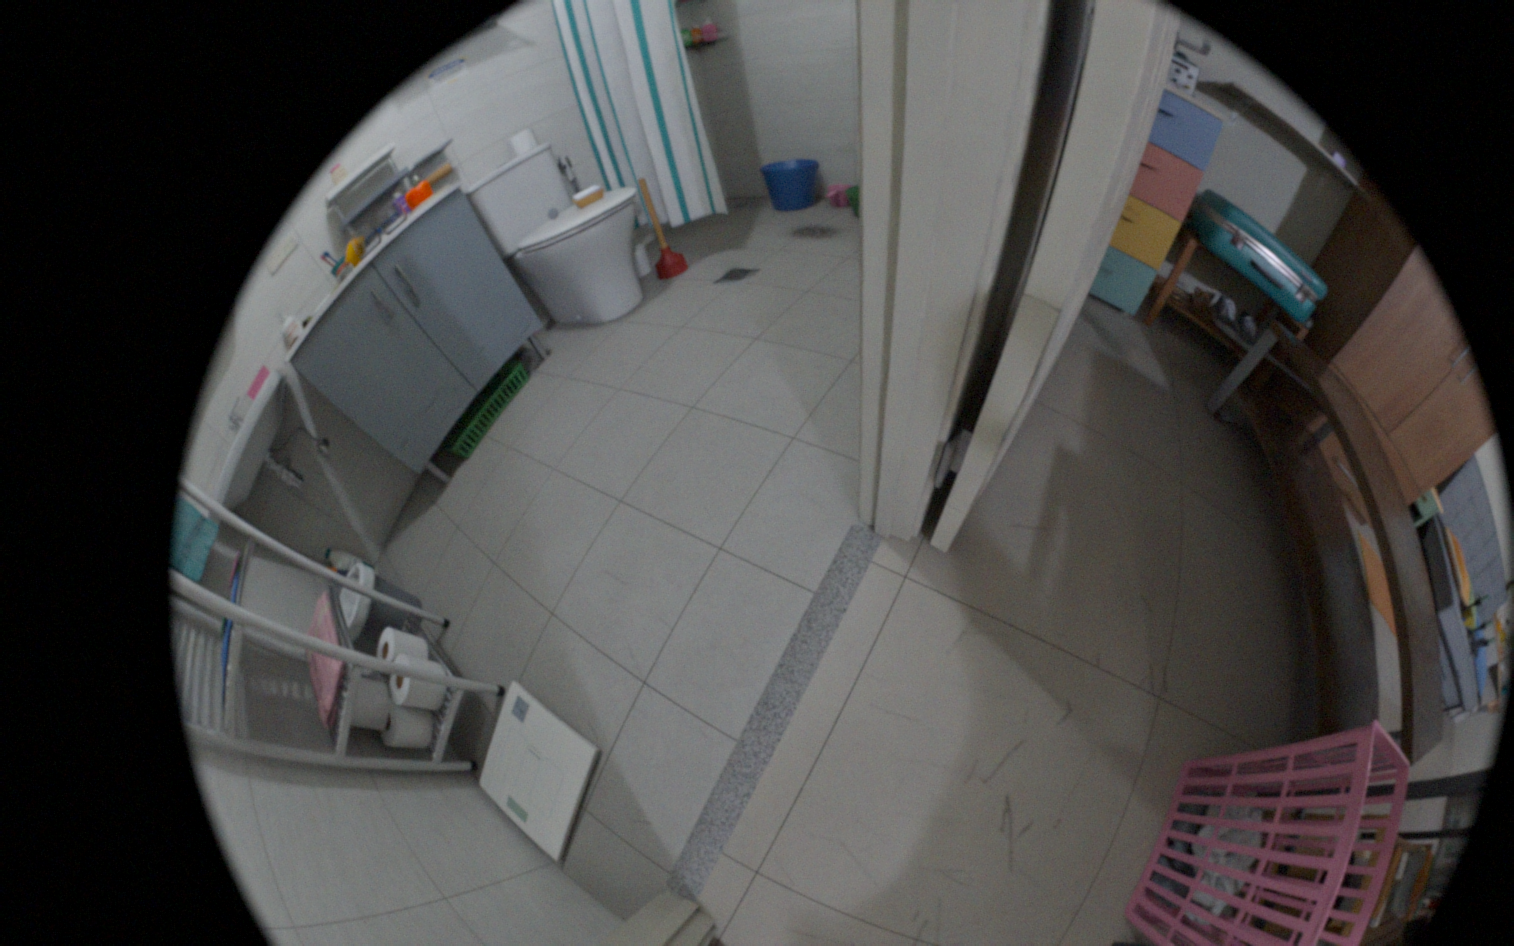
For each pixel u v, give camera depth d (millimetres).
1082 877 524
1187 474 792
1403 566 228
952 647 676
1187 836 449
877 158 173
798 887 551
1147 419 851
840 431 832
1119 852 532
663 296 1093
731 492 790
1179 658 644
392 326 408
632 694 663
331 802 182
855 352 921
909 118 128
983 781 600
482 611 726
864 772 614
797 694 655
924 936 511
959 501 559
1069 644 668
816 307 1001
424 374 597
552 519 795
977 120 119
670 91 446
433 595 749
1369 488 292
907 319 304
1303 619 643
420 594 752
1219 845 360
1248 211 434
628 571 742
